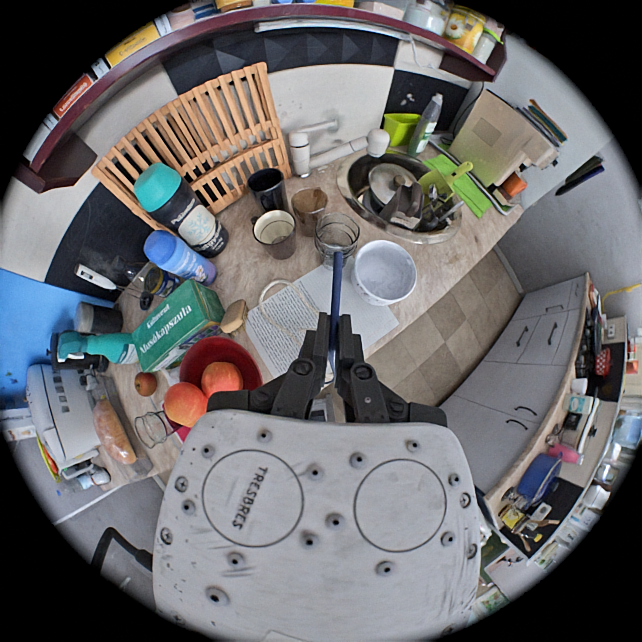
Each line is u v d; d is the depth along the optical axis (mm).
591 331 362
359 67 188
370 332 385
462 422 824
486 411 741
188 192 231
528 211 825
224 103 184
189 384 248
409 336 1301
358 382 75
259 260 408
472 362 1269
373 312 391
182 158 234
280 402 65
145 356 270
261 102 212
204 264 349
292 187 441
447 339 1300
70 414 177
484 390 896
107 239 237
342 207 431
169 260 252
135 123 96
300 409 63
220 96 163
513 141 214
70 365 201
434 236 418
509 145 239
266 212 325
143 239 337
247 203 434
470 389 1021
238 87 149
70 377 245
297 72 175
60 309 182
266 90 181
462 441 700
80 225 144
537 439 326
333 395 1240
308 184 443
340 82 231
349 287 398
